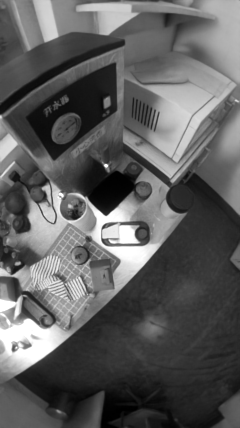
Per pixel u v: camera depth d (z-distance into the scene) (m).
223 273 1.337
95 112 0.315
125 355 1.158
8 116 0.176
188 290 1.312
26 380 0.970
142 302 1.298
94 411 0.694
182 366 1.092
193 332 1.199
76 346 1.182
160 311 1.272
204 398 0.889
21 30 0.216
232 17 0.212
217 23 0.299
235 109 0.675
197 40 0.466
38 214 0.615
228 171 1.090
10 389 0.692
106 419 0.841
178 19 0.347
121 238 0.590
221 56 0.465
